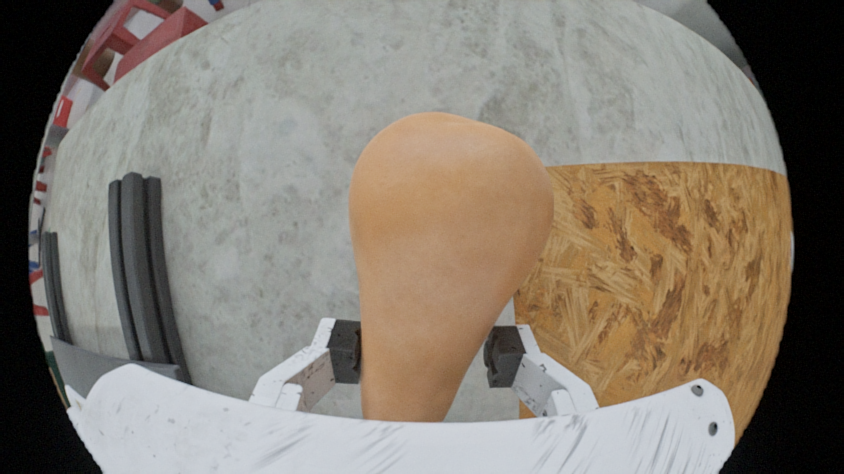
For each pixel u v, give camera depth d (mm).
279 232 156
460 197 71
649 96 154
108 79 898
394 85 155
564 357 156
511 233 75
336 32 154
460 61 154
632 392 157
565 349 156
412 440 57
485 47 154
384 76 155
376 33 154
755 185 154
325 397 157
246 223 156
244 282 156
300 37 154
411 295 80
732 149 155
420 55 154
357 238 89
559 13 154
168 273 156
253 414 59
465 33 154
